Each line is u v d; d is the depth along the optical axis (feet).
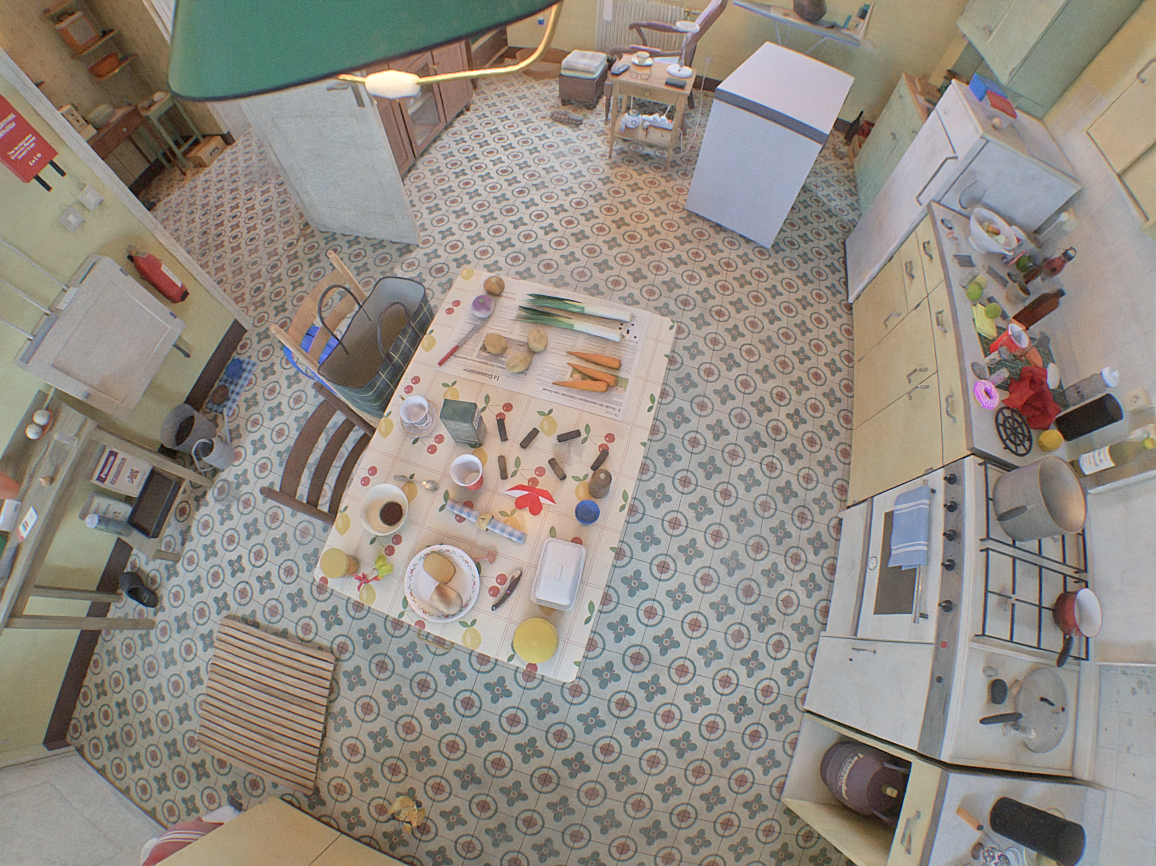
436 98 8.198
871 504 5.082
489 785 4.825
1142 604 2.257
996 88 3.906
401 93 1.044
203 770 4.633
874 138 7.912
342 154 6.126
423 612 3.306
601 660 5.438
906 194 5.559
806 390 6.861
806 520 6.083
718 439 6.541
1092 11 2.807
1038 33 3.395
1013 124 3.910
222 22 0.525
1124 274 3.044
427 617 3.288
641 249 7.911
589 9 9.163
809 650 5.410
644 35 9.282
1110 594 2.582
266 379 6.941
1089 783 2.221
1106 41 2.965
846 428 6.618
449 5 0.596
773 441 6.532
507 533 3.502
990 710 2.646
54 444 3.770
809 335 7.266
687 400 6.771
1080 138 3.581
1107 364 3.222
